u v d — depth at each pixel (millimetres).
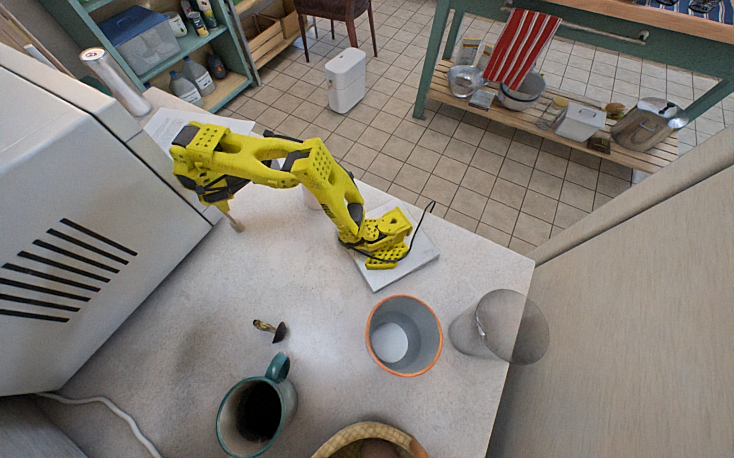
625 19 1048
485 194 1681
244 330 437
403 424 378
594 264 420
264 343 428
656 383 254
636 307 314
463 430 375
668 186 356
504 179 1741
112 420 379
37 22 1277
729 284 237
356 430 307
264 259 496
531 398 410
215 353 420
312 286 472
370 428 308
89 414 382
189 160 305
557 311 452
